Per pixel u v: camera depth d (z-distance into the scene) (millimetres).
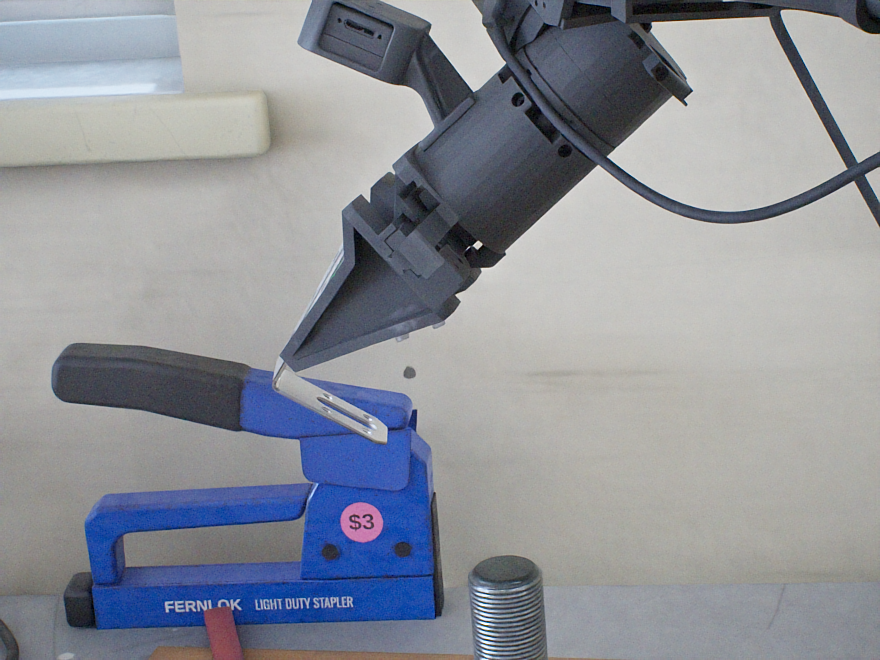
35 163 1172
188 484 1248
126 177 1193
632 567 1231
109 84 1205
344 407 971
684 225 1164
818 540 1213
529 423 1211
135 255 1207
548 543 1233
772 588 1154
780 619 1119
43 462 1254
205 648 1126
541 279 1183
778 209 805
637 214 1166
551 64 893
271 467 1238
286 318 1208
